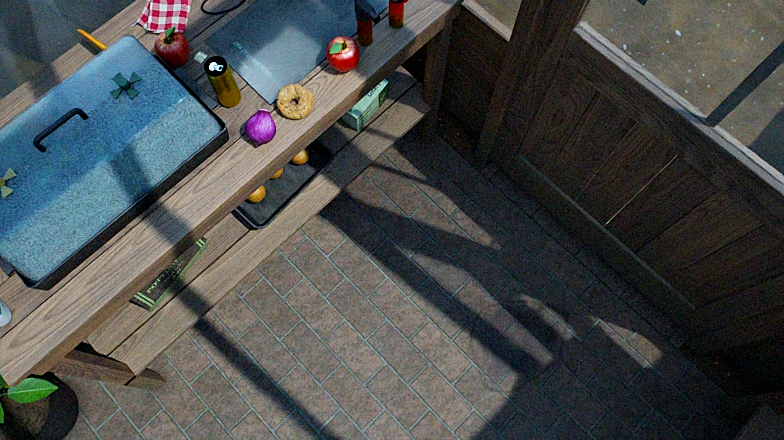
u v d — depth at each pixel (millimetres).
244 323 2056
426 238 2144
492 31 1742
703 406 1945
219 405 1972
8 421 1727
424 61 2182
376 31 1477
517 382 1979
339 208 2186
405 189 2203
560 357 2002
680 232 1669
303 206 1914
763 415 1690
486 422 1943
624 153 1614
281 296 2086
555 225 2149
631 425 1930
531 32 1497
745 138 2251
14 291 1284
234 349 2029
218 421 1958
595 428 1930
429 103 2006
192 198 1345
